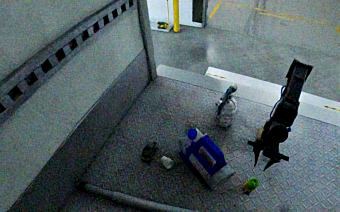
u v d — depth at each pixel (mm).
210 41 3375
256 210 697
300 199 703
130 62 979
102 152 922
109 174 844
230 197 745
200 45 3298
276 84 2546
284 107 608
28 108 511
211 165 690
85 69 698
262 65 2857
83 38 632
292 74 704
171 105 1102
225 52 3124
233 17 4044
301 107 1031
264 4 4602
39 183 601
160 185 801
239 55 3053
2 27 386
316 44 3245
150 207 702
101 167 868
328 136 887
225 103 853
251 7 4445
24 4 415
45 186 630
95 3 637
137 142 953
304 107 1029
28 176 559
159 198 763
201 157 738
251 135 936
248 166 829
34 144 559
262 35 3480
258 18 4003
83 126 764
